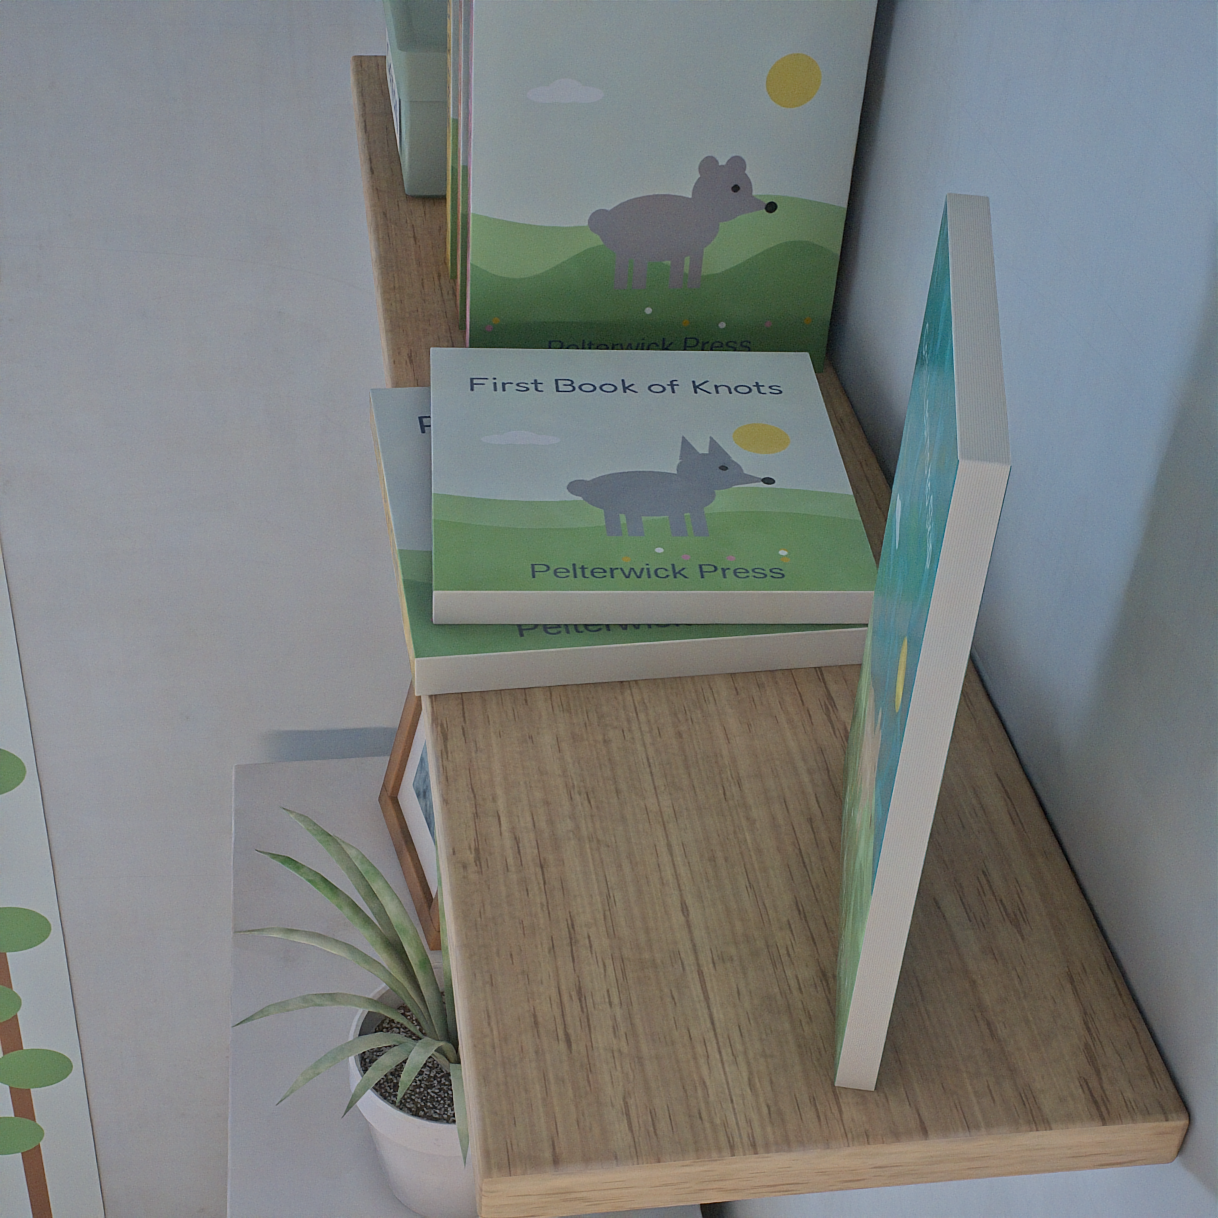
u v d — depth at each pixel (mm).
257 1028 1208
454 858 574
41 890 1525
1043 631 606
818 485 693
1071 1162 518
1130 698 544
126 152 1173
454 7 790
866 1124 506
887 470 759
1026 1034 534
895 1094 514
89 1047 1645
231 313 1247
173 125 1167
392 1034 1021
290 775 1393
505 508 669
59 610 1368
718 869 577
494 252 759
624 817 593
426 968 1073
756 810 599
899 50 724
